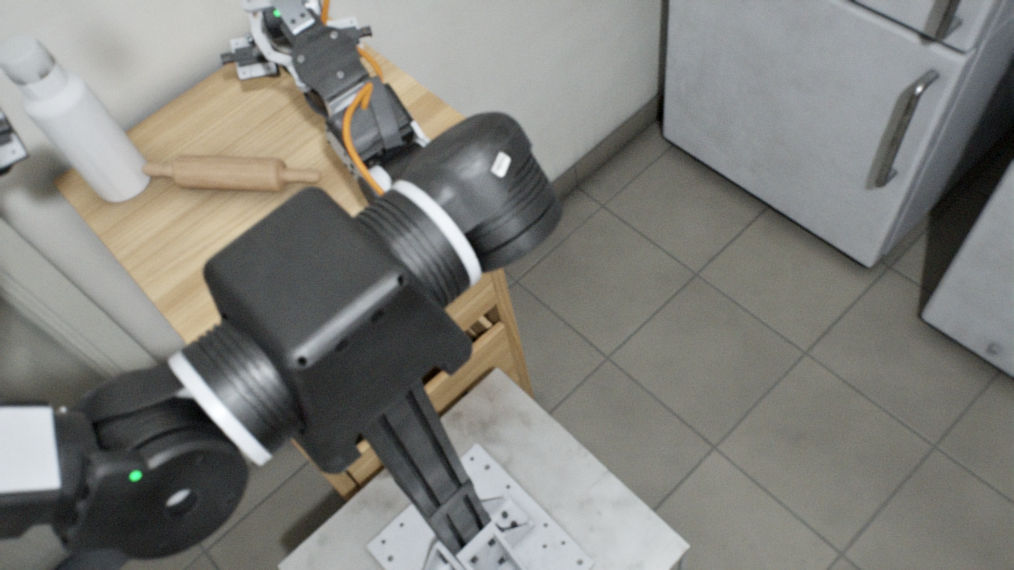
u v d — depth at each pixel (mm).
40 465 486
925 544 1578
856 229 1787
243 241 572
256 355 552
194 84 1192
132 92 1133
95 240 1231
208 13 1142
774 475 1680
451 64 1542
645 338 1878
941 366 1757
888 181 1583
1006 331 1616
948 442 1673
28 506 474
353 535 1240
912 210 1771
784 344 1828
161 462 516
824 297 1876
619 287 1957
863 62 1481
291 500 1782
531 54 1692
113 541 521
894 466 1661
